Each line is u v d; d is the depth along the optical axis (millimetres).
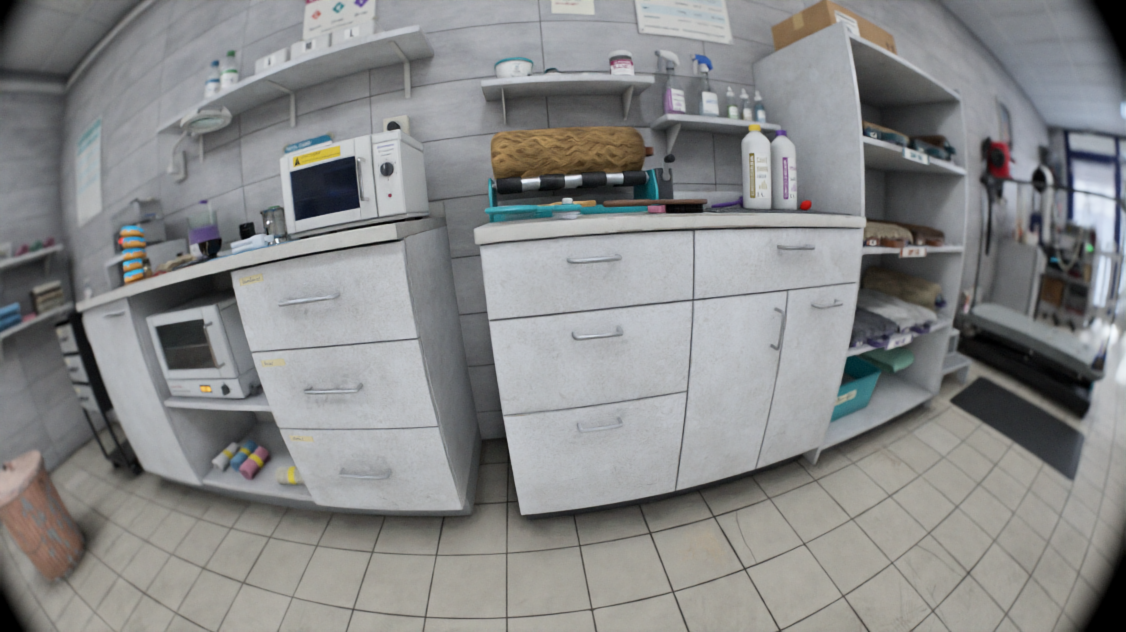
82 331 642
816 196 907
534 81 896
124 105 731
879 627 374
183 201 959
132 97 735
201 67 806
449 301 1085
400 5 893
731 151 1144
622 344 747
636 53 1022
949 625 252
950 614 276
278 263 660
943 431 869
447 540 881
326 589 656
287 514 898
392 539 868
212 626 407
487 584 739
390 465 827
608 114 1079
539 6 948
